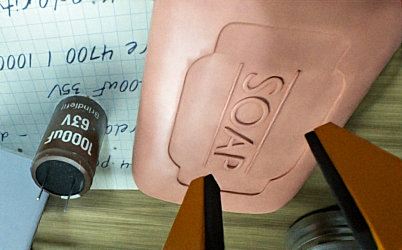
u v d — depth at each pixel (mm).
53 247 223
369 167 57
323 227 158
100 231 203
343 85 93
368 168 57
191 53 92
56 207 193
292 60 89
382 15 79
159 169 125
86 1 112
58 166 119
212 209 75
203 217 74
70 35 121
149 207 181
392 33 83
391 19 80
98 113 136
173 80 100
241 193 127
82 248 219
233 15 83
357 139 64
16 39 125
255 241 189
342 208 55
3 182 152
